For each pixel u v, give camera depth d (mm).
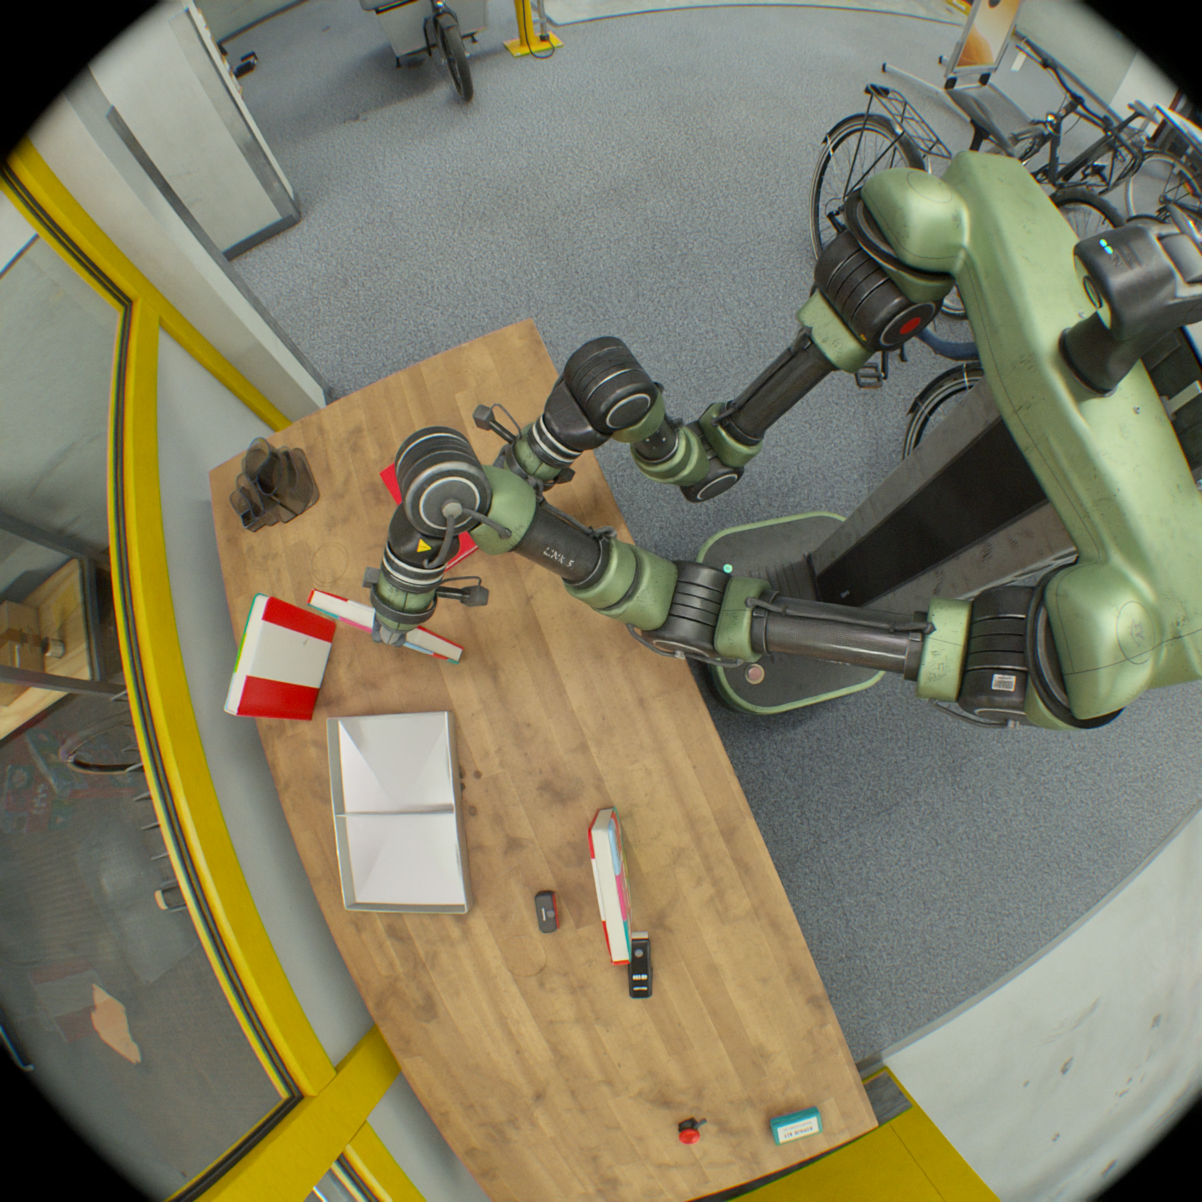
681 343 1881
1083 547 399
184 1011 1427
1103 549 379
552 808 830
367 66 2419
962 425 701
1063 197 1473
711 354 1870
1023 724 488
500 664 873
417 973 777
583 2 2525
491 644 880
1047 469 405
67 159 509
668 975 775
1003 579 701
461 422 956
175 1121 1289
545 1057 747
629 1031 756
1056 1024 1369
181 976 1459
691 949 783
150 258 892
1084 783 1553
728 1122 713
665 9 2478
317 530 923
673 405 1832
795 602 621
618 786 835
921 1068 1378
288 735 855
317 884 806
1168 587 329
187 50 969
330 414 969
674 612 656
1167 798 1518
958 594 811
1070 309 375
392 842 816
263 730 857
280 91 2436
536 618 886
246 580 909
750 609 622
